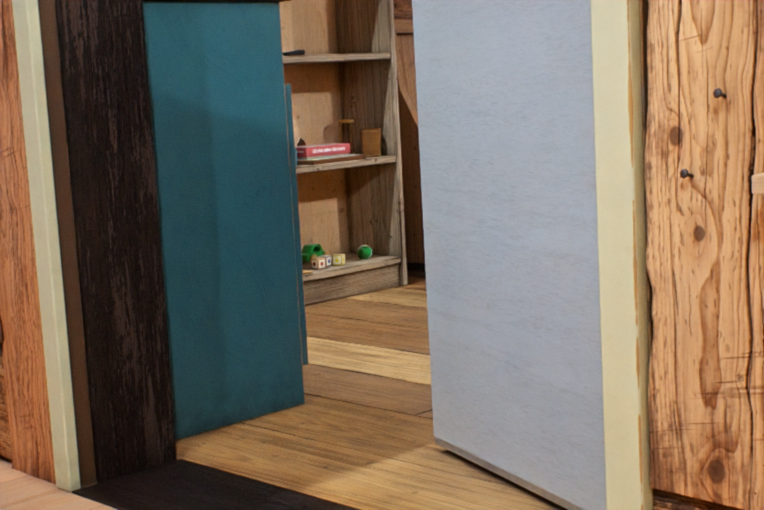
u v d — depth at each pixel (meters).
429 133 2.317
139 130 2.356
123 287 2.352
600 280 1.419
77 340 2.302
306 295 4.088
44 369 2.327
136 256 2.368
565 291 1.965
